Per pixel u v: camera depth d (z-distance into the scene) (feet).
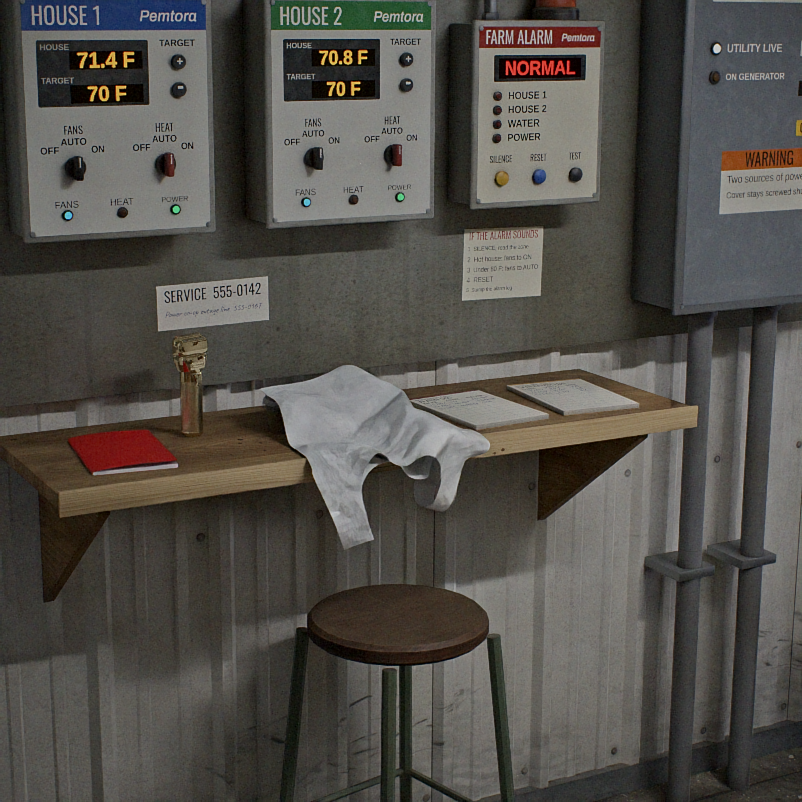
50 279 8.553
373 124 8.880
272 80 8.547
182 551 9.372
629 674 11.155
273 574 9.702
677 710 10.945
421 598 9.351
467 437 8.463
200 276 8.953
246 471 8.060
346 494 8.126
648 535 10.945
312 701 10.016
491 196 9.369
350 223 8.953
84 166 8.135
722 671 11.523
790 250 10.288
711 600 11.418
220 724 9.688
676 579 10.670
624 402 9.339
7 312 8.480
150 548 9.285
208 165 8.475
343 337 9.454
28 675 9.089
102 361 8.784
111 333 8.775
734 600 11.522
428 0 8.886
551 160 9.513
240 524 9.528
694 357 10.388
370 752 10.288
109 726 9.323
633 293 10.340
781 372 11.293
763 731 11.827
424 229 9.563
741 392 11.074
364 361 9.553
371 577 10.021
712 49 9.663
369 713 10.227
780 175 10.124
